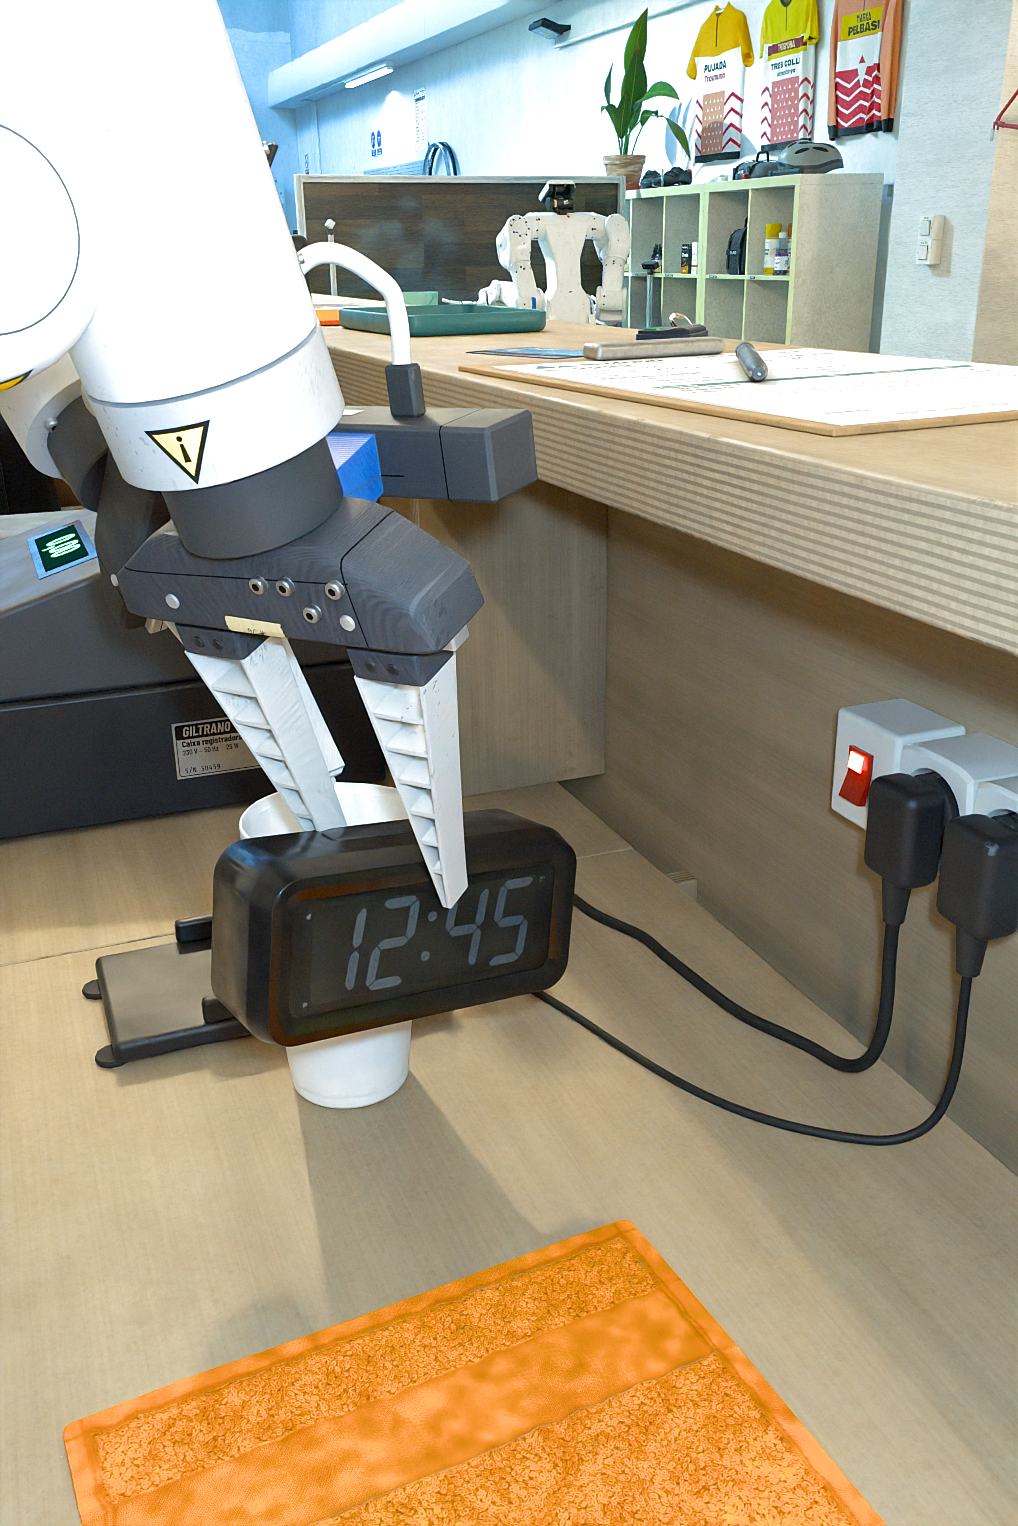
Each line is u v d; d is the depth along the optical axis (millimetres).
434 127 10416
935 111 4890
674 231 6413
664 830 966
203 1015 688
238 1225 571
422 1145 619
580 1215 573
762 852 841
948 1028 692
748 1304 525
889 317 5279
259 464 407
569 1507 438
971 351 4884
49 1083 671
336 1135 627
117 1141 626
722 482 483
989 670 624
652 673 947
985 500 360
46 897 863
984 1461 458
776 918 837
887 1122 631
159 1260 553
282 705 516
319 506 436
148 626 656
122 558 616
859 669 717
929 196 4977
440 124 10287
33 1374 499
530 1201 582
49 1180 601
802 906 806
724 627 844
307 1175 601
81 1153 619
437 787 490
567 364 737
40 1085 669
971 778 588
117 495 595
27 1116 646
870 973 750
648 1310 517
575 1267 539
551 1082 664
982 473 396
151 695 940
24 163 291
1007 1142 662
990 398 544
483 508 940
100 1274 546
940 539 378
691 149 6990
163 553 465
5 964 784
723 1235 561
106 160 353
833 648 737
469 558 948
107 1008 708
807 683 766
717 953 782
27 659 907
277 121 14112
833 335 5623
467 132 9805
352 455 471
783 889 824
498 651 980
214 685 517
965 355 4915
